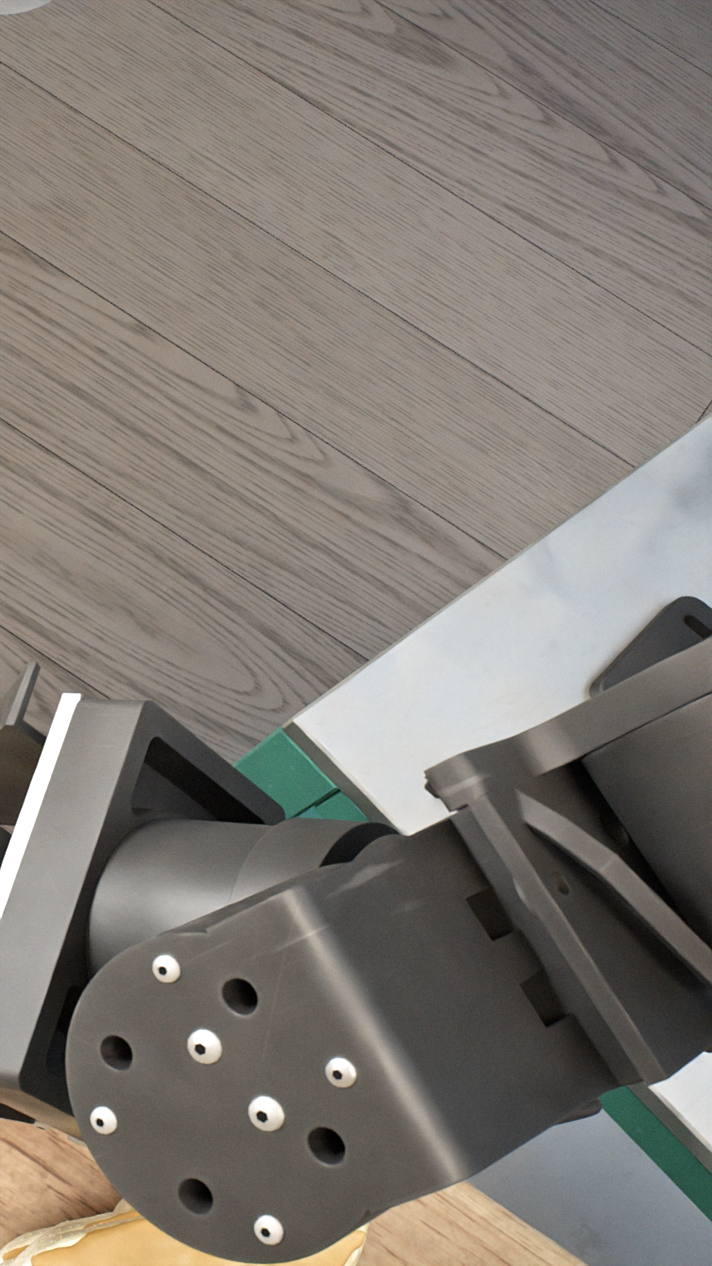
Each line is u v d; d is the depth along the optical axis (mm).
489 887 347
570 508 1814
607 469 1842
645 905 329
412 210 1933
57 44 1933
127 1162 329
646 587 850
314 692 1674
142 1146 326
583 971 325
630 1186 1209
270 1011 310
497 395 1854
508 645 823
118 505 1716
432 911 329
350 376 1828
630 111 2054
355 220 1912
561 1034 333
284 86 1970
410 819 778
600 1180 1207
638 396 1888
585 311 1922
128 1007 326
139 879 415
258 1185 313
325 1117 305
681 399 1898
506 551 1778
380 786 781
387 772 785
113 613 1668
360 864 323
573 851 330
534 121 2019
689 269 1974
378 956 311
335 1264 533
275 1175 311
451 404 1838
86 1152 583
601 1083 332
